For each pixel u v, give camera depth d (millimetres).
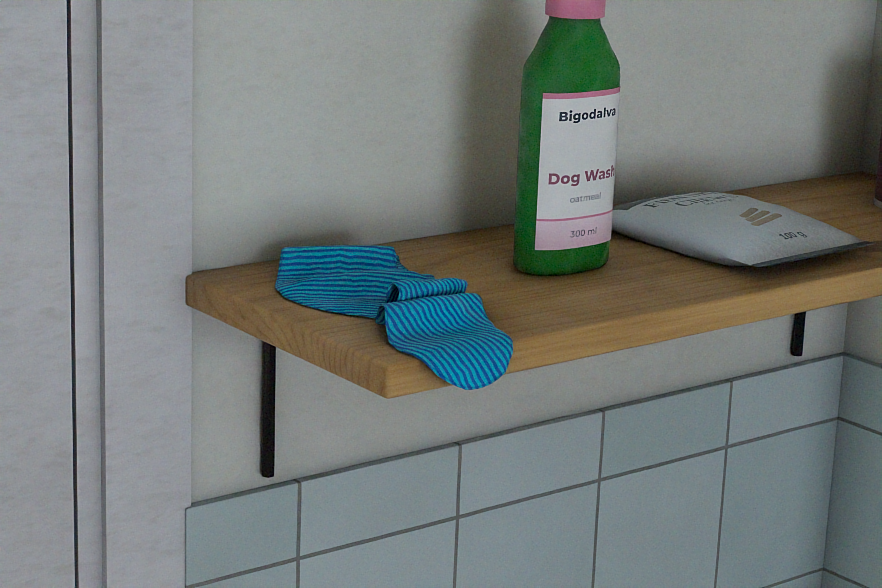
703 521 1732
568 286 1350
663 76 1584
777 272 1407
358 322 1248
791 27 1663
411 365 1176
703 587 1753
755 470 1759
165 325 1341
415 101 1436
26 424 1301
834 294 1403
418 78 1433
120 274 1310
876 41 1729
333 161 1404
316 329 1230
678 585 1731
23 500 1314
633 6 1546
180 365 1356
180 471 1378
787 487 1792
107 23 1260
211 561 1410
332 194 1410
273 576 1449
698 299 1330
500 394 1558
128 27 1270
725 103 1636
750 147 1667
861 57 1727
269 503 1430
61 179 1274
